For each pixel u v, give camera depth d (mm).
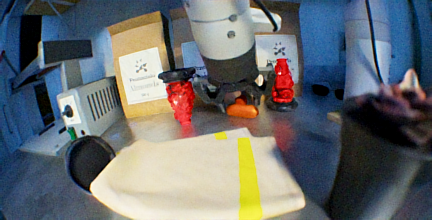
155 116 384
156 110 399
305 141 212
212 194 136
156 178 162
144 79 366
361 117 81
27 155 186
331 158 165
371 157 53
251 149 202
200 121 327
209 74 221
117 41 325
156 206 114
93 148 150
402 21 440
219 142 232
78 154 131
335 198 91
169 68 368
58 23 388
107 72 509
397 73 576
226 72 196
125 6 429
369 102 71
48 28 379
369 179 56
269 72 238
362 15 138
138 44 337
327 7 464
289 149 202
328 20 484
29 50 1007
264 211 107
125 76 355
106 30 410
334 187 98
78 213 101
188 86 292
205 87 270
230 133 257
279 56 367
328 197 114
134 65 351
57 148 218
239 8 132
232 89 267
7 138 492
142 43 338
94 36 451
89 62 484
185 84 290
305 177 148
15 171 108
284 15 333
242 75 204
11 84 175
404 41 493
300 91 406
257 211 108
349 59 195
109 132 314
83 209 109
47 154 206
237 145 217
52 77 474
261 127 273
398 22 449
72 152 124
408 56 532
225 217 107
